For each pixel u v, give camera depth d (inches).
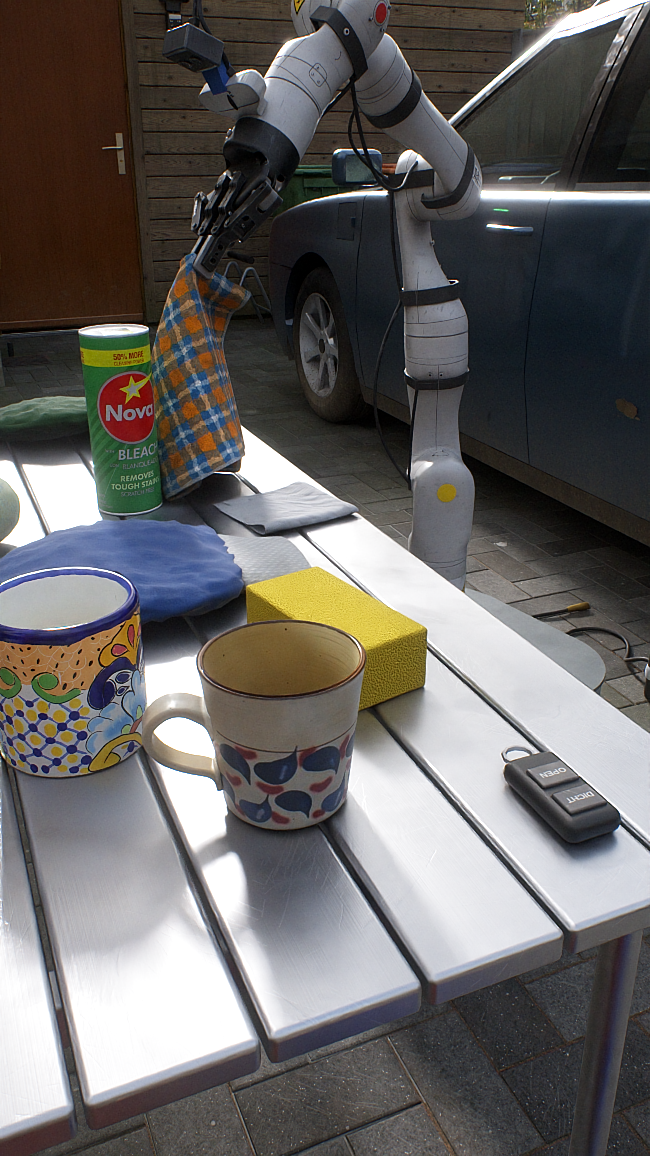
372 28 38.80
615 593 98.04
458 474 55.04
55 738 21.26
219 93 36.95
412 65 254.26
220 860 19.16
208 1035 15.35
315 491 39.14
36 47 219.60
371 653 23.76
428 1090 45.97
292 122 37.69
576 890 18.34
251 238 254.39
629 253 85.78
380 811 20.57
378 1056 47.70
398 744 22.99
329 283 148.81
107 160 234.30
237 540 32.21
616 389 89.10
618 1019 23.95
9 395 180.57
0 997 16.06
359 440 151.08
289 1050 15.54
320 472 135.87
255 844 19.60
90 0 220.38
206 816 20.44
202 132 240.06
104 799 20.99
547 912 18.12
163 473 38.73
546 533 113.56
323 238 147.04
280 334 173.85
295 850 19.43
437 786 21.73
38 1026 15.52
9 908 17.96
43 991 16.17
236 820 20.31
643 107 222.58
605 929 17.76
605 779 21.59
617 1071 24.89
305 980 16.36
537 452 104.61
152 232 243.85
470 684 25.70
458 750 22.67
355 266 137.05
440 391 54.14
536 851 19.37
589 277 90.95
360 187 245.10
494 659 26.75
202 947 17.05
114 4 222.58
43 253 236.37
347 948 17.02
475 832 20.00
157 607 27.70
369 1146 43.40
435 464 55.02
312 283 154.00
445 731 23.42
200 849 19.47
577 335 93.13
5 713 21.40
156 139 236.10
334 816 20.42
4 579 28.81
